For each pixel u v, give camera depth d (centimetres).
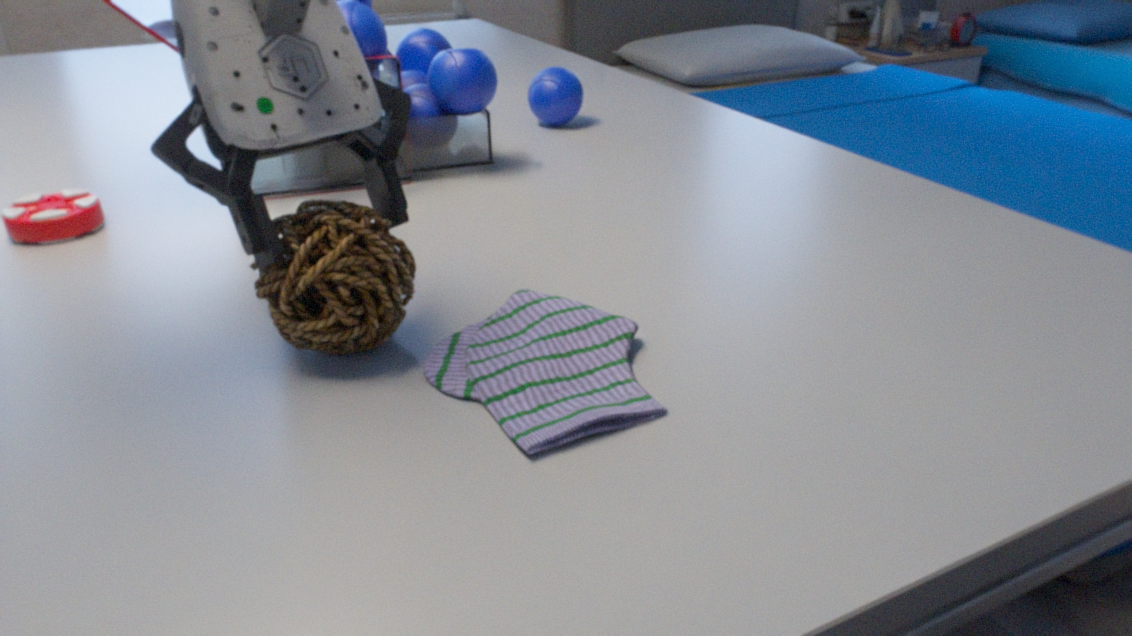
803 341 54.6
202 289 62.2
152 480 42.3
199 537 38.6
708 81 232.9
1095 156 172.8
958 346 53.8
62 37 204.2
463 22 178.4
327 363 52.5
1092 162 169.2
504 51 147.8
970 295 60.4
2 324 57.5
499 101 114.4
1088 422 46.3
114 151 94.4
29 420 47.2
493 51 147.9
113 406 48.4
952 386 49.6
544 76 98.8
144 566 37.0
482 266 65.5
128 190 82.4
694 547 37.8
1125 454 43.7
